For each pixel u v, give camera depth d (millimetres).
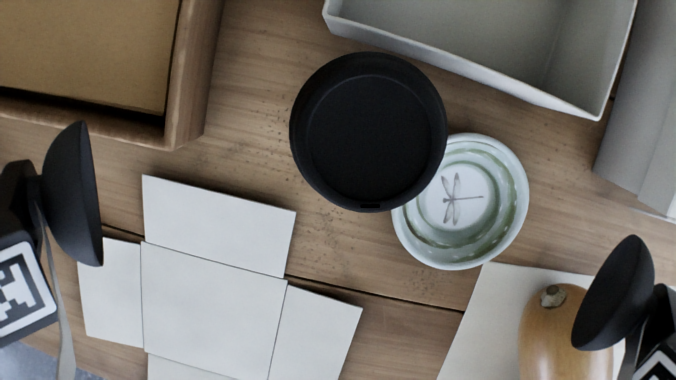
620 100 219
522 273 278
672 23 167
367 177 144
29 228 76
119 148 251
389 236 270
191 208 257
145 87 203
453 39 218
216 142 248
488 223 253
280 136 246
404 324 298
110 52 195
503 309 291
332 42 224
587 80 174
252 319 298
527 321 252
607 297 108
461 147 232
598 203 256
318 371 308
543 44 215
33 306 62
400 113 136
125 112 235
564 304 235
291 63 229
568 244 269
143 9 186
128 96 205
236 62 229
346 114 137
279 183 258
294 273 283
